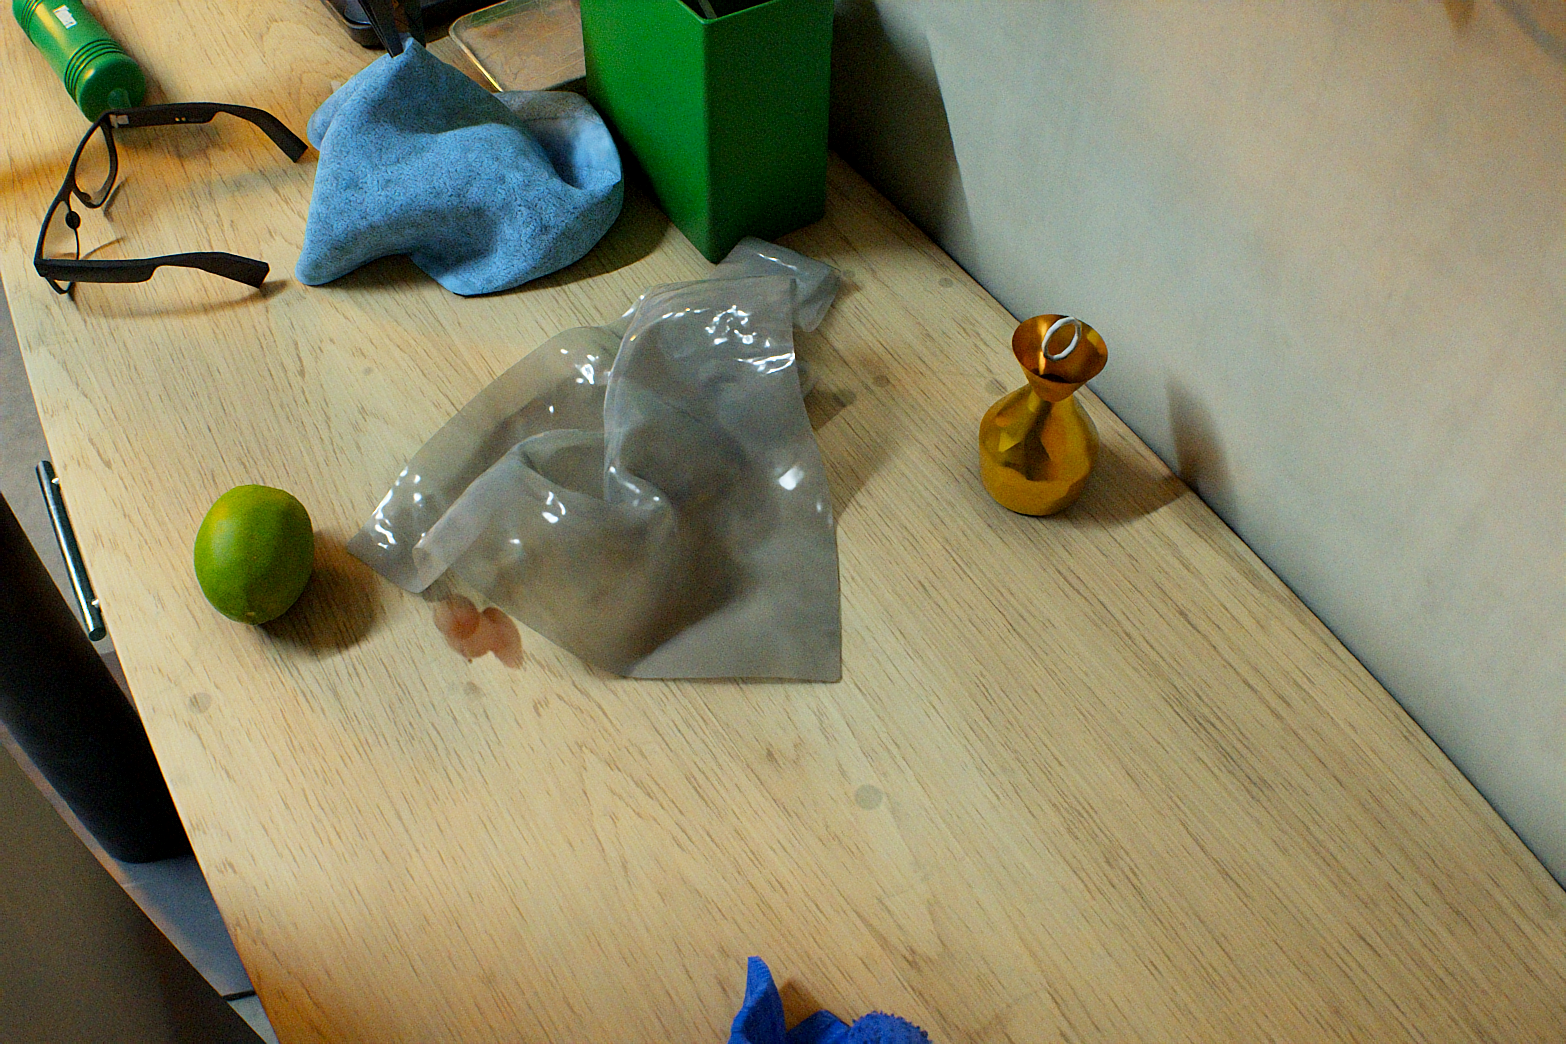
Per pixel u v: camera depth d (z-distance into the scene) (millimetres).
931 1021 528
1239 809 584
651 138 779
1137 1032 524
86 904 481
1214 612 647
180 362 741
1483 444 513
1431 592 574
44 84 926
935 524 677
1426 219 490
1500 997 526
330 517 675
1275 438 626
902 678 624
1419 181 485
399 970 536
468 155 751
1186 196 607
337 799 582
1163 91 588
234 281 781
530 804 584
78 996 400
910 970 541
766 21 680
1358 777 593
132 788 1397
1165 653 633
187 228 813
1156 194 624
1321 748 602
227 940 1441
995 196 737
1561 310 450
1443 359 514
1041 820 582
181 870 1490
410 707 611
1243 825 580
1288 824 580
